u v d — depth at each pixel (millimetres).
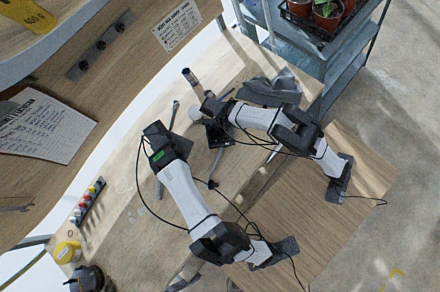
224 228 453
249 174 918
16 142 508
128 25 659
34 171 593
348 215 902
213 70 1060
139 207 857
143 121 973
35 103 500
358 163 967
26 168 570
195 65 1067
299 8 1022
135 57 769
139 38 736
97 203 848
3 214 590
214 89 1029
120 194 868
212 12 969
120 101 815
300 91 1008
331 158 717
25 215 638
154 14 730
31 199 627
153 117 980
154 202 867
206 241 469
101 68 661
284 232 876
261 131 974
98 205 845
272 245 743
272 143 618
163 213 856
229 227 474
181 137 710
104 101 743
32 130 525
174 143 541
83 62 573
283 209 902
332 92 1868
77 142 692
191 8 858
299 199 916
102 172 892
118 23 618
